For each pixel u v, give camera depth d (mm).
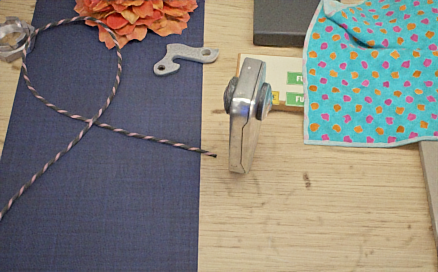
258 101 525
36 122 621
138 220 563
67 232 557
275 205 573
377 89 628
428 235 556
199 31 685
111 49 671
